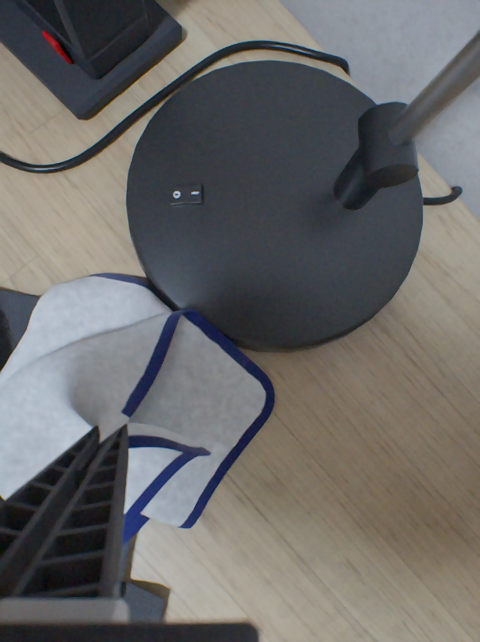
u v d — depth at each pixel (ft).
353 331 0.803
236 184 0.731
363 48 0.855
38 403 0.618
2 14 0.768
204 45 0.840
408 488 0.779
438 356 0.813
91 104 0.772
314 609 0.740
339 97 0.784
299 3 0.906
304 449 0.770
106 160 0.795
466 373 0.814
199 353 0.696
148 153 0.740
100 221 0.782
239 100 0.761
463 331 0.823
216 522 0.742
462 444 0.798
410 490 0.779
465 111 0.771
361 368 0.796
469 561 0.775
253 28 0.854
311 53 0.832
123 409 0.553
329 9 0.854
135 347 0.637
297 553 0.748
